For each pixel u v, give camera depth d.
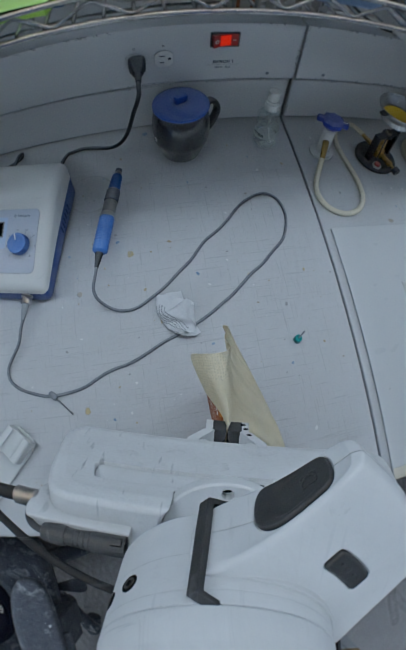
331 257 0.630
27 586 0.537
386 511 0.119
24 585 0.538
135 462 0.217
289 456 0.235
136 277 0.600
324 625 0.107
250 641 0.090
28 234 0.530
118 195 0.599
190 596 0.101
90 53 0.491
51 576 0.737
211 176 0.663
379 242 0.636
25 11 0.204
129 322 0.579
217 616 0.097
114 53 0.502
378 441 0.545
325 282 0.614
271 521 0.120
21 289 0.538
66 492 0.184
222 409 0.287
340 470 0.122
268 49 0.538
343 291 0.611
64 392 0.540
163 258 0.611
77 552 1.096
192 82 0.605
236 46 0.524
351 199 0.666
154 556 0.130
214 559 0.116
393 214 0.664
